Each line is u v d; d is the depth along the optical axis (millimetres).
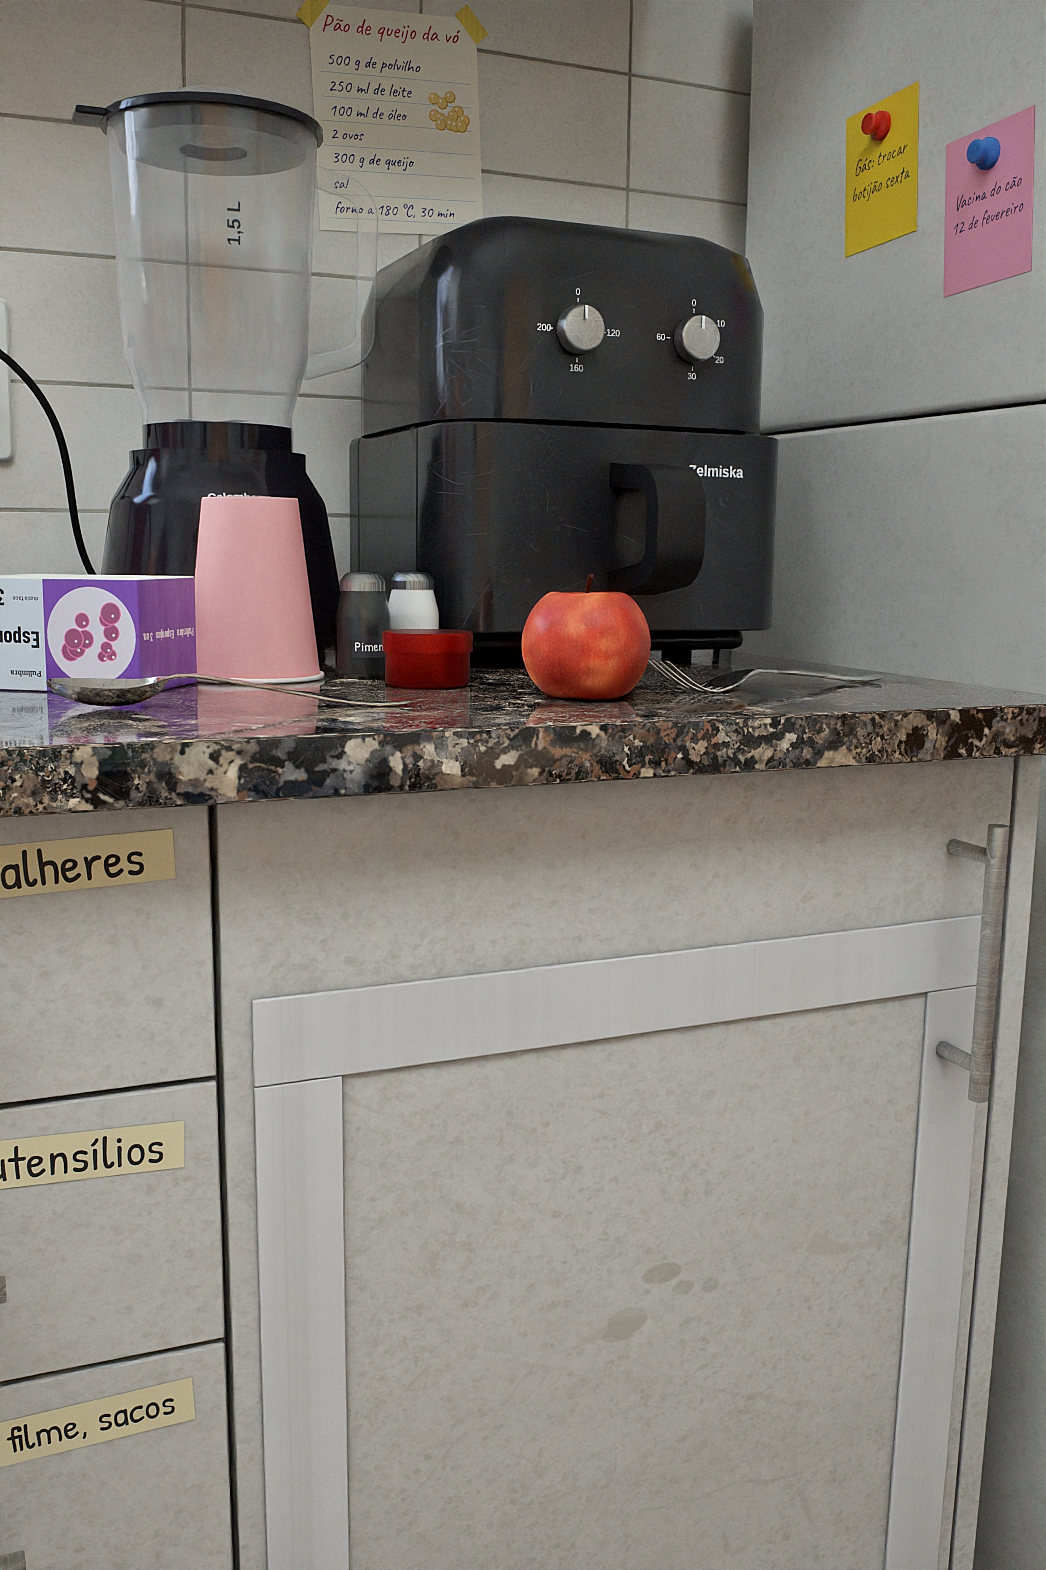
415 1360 750
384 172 1172
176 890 657
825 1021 823
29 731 628
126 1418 689
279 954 682
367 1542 757
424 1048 719
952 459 1026
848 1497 896
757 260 1245
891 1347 888
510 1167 754
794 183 1186
